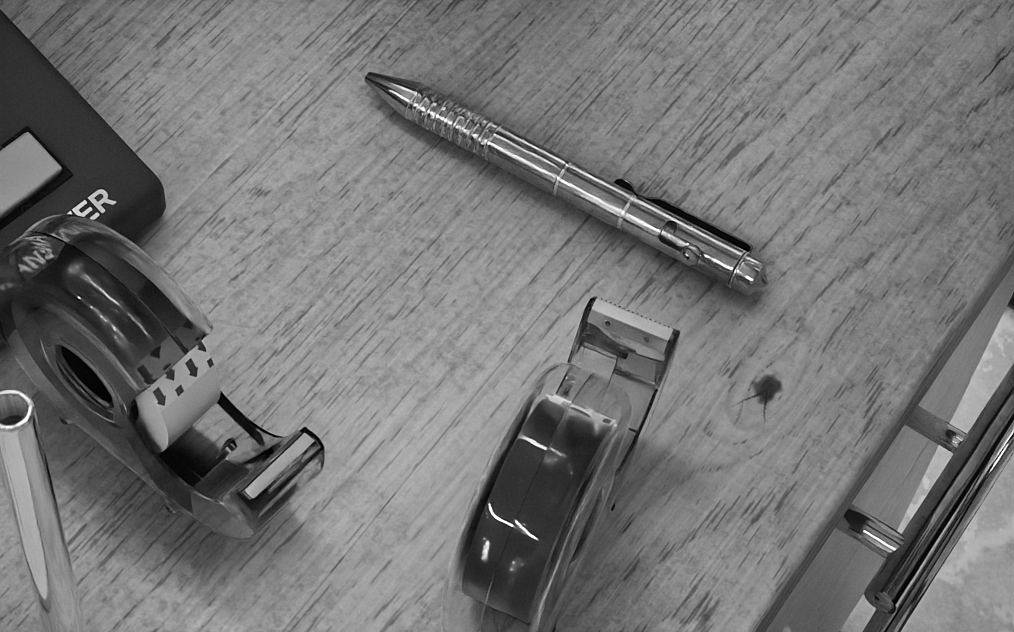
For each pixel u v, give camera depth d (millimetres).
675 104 666
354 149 648
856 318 629
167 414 543
